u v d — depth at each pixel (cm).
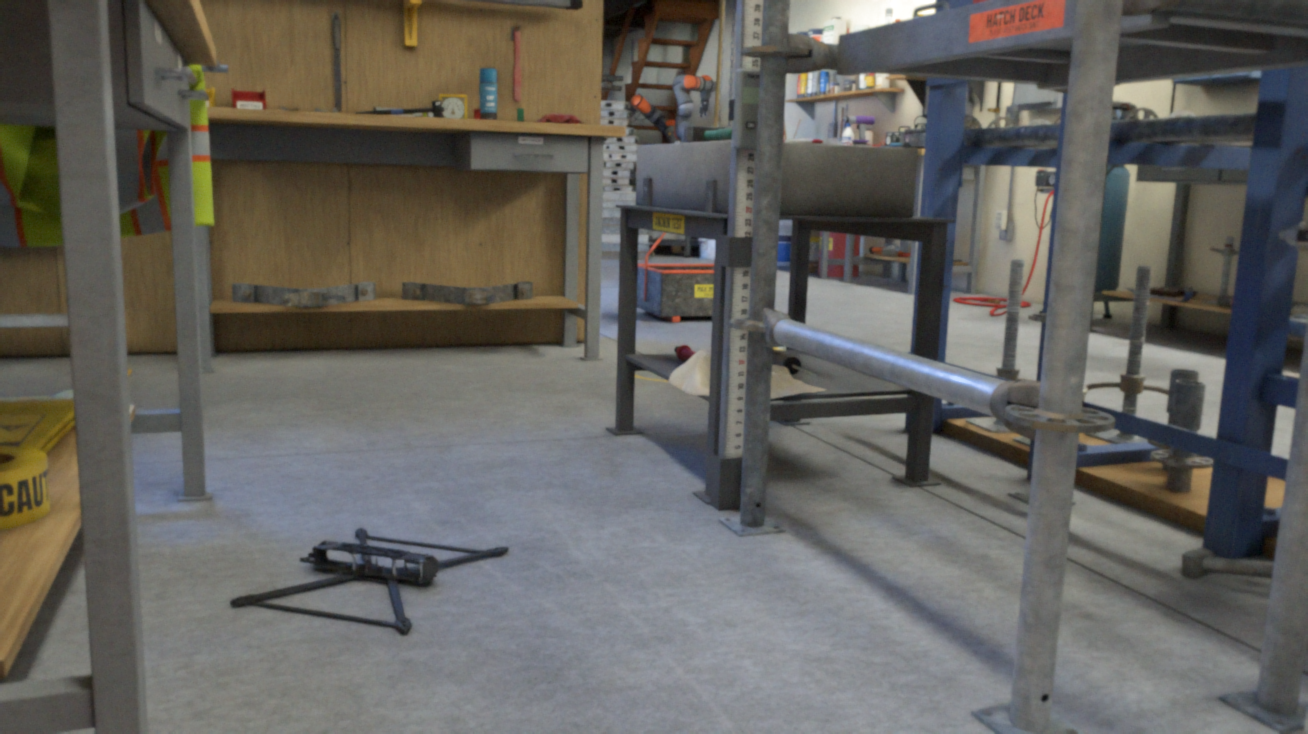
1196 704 141.0
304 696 136.0
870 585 179.6
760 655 151.7
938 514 219.9
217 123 366.3
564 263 418.2
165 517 203.6
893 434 289.8
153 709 131.6
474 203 407.5
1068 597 176.9
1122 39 152.4
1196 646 159.1
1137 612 171.4
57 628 153.7
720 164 221.9
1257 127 188.6
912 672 147.8
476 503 218.0
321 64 380.3
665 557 190.0
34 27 118.9
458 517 208.8
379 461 247.5
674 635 157.5
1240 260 192.8
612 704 136.3
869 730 131.7
